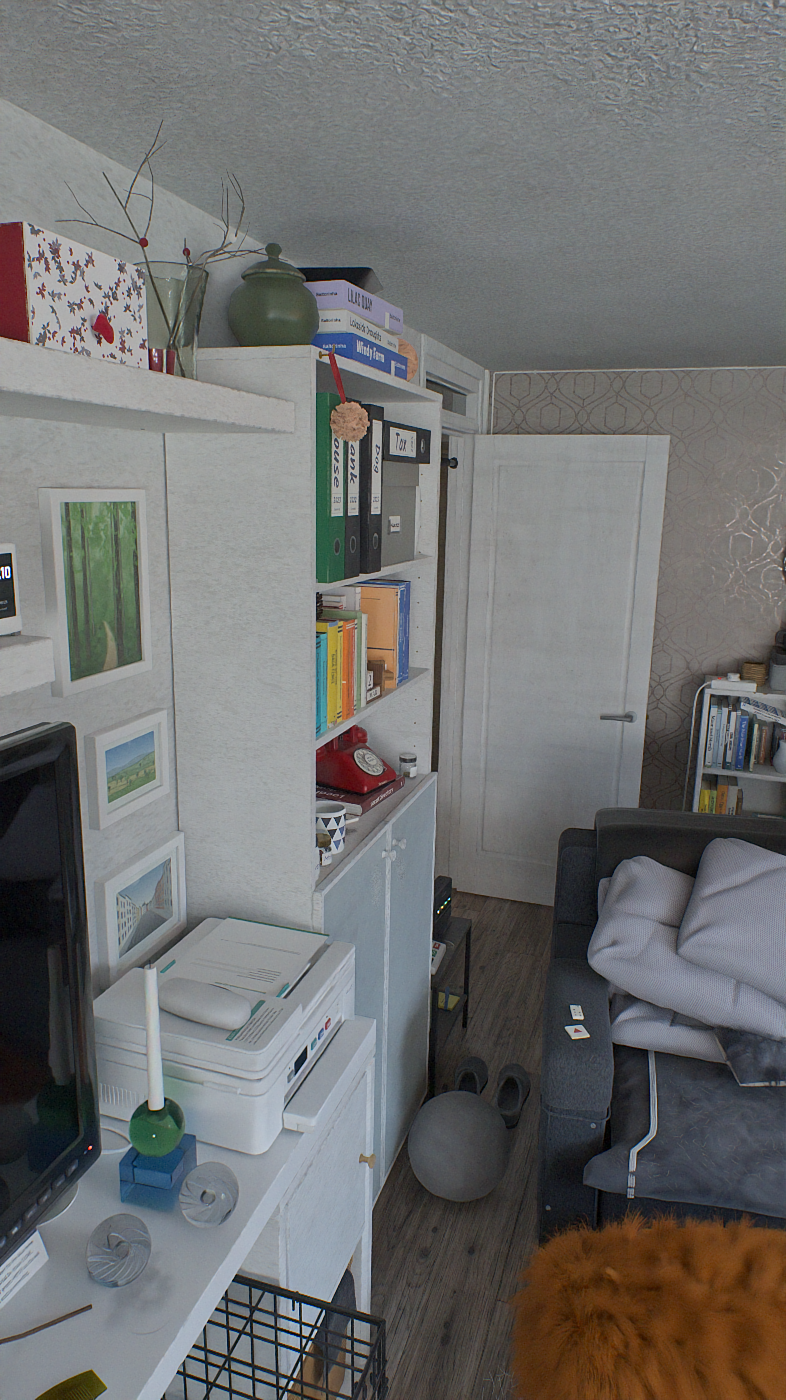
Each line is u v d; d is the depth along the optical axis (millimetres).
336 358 1582
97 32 1004
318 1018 1508
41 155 1259
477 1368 1902
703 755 3584
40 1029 1125
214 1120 1356
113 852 1574
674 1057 2212
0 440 1235
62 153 1297
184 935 1817
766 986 2112
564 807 3891
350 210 1632
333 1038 1580
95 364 1010
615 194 1514
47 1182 1156
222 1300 1411
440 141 1299
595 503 3586
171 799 1739
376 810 2148
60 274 994
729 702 3580
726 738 3564
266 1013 1405
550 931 3795
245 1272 1384
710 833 2518
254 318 1522
